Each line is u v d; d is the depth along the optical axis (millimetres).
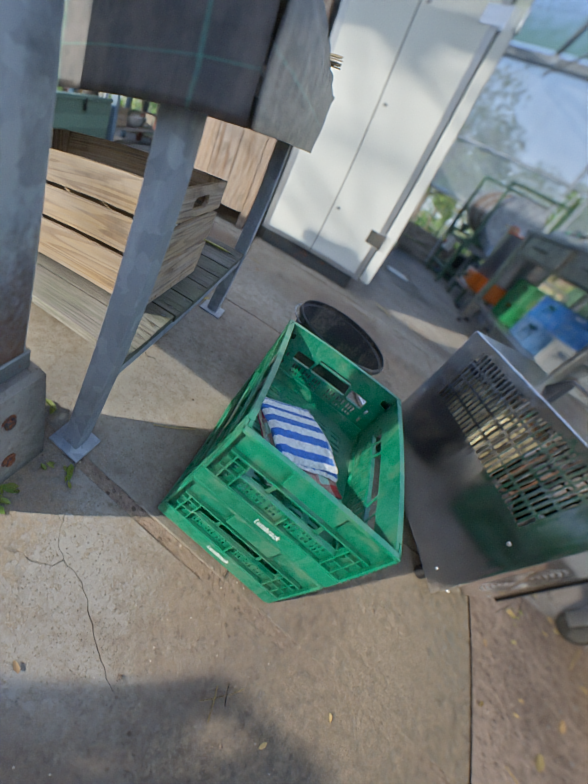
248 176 1578
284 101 222
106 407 753
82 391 567
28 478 622
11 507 579
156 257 362
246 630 389
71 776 256
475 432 340
